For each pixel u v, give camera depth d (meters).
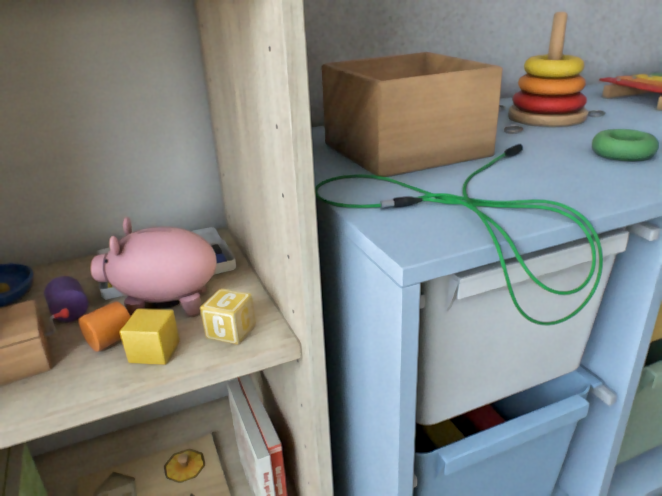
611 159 0.634
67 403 0.496
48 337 0.590
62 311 0.553
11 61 0.635
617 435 0.682
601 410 0.691
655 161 0.622
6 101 0.650
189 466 0.815
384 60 0.719
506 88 0.960
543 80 0.760
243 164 0.626
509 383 0.607
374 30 0.820
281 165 0.485
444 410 0.581
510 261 0.495
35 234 0.724
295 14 0.404
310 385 0.563
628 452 0.791
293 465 0.747
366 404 0.574
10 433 0.472
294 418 0.672
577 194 0.546
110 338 0.553
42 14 0.629
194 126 0.749
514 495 0.709
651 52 1.061
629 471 0.822
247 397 0.741
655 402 0.749
